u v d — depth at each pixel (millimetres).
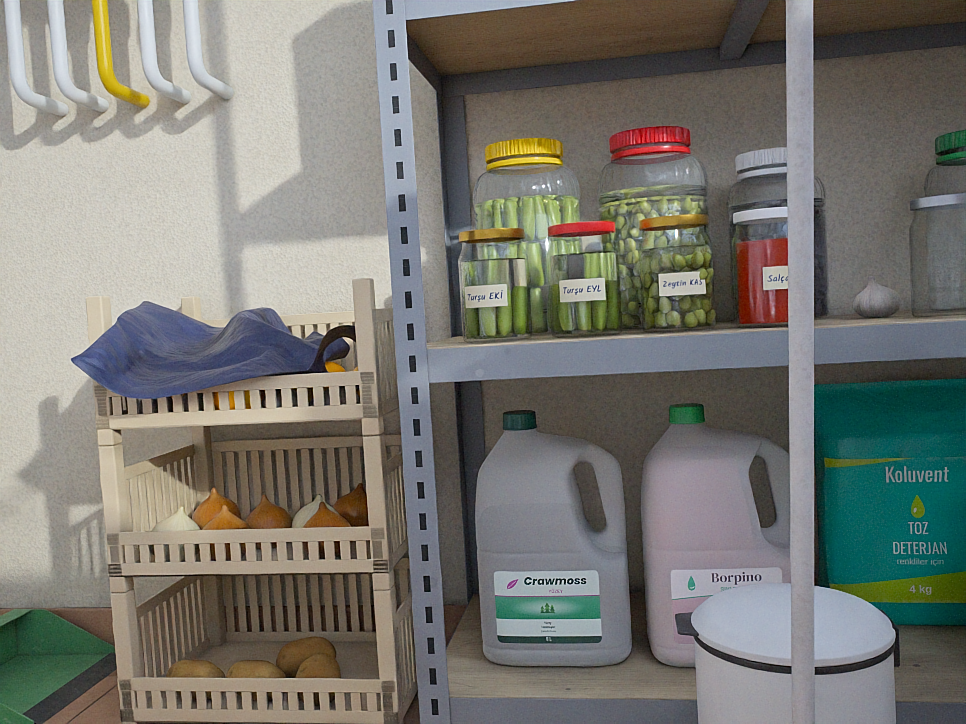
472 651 1212
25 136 1539
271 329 1290
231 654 1454
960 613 1196
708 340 1002
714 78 1357
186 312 1467
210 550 1234
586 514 1430
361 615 1487
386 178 1044
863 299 1126
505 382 1436
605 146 1388
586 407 1419
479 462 1445
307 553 1222
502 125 1411
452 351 1048
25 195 1546
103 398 1210
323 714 1190
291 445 1474
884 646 764
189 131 1492
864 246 1339
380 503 1158
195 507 1473
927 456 1190
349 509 1340
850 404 1238
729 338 998
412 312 1050
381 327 1195
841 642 754
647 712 1039
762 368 1373
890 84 1319
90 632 1567
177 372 1244
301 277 1478
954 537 1189
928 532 1195
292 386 1167
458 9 1021
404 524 1255
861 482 1208
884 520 1206
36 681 1448
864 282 1342
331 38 1444
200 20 1477
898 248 1331
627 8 1139
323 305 1475
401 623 1217
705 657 813
